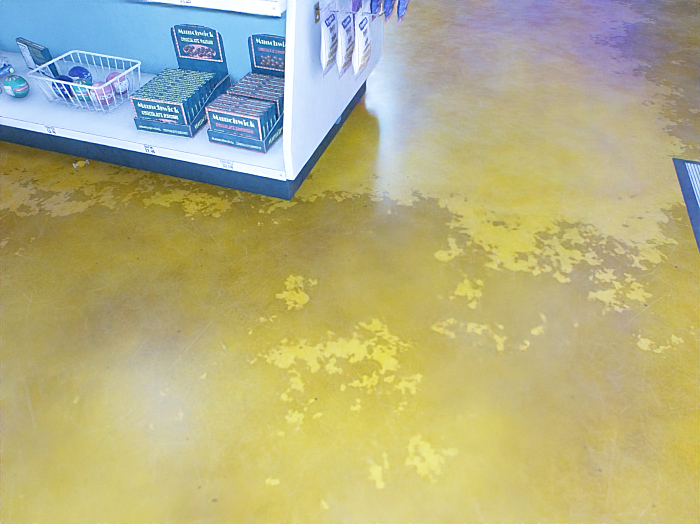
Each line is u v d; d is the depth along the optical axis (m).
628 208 1.341
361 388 0.944
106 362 0.985
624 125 1.663
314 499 0.798
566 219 1.307
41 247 1.226
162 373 0.967
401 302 1.099
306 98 1.206
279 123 1.323
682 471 0.832
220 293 1.117
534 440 0.870
